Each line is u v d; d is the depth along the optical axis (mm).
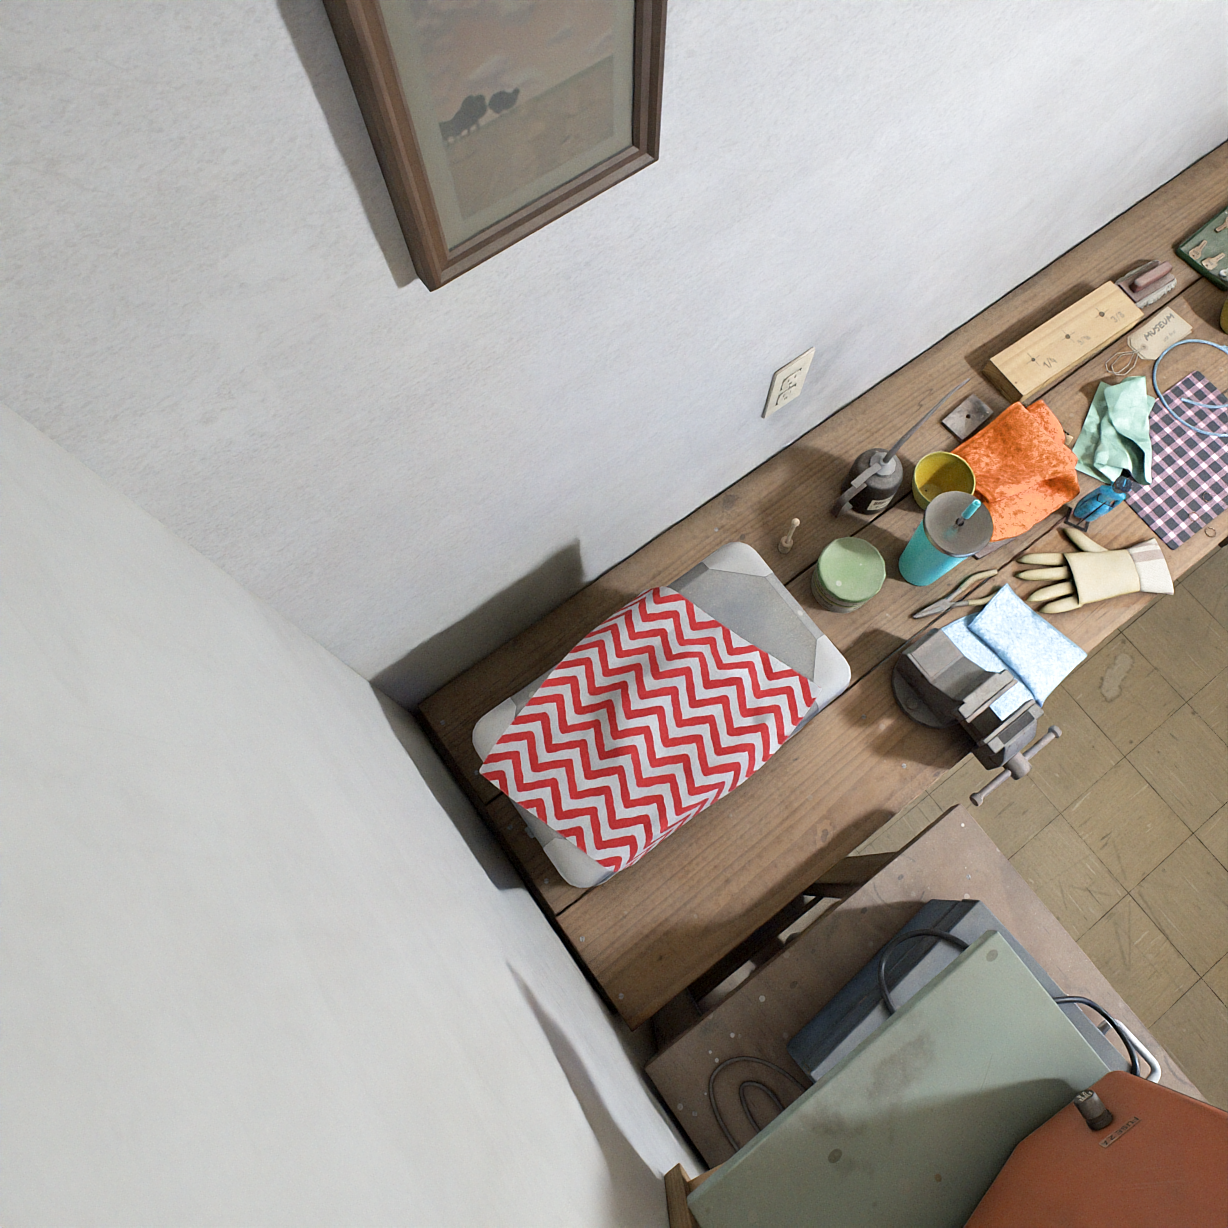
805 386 1267
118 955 240
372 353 617
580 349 791
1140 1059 1073
